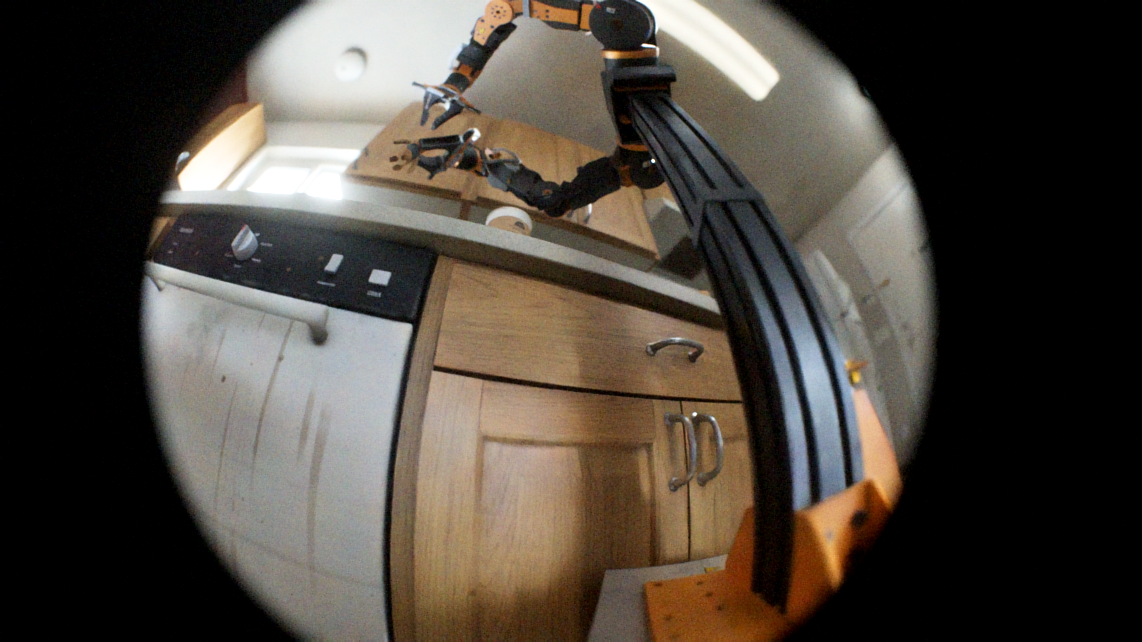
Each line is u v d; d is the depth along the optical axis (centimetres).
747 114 124.6
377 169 78.9
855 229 140.3
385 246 35.7
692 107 131.8
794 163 143.8
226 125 62.7
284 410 22.2
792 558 7.5
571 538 26.5
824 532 6.7
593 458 32.6
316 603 13.2
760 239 17.2
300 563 15.1
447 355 31.9
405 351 31.1
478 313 35.9
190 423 14.7
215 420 17.1
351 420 25.1
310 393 24.4
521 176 57.7
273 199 29.2
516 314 37.8
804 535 7.3
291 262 29.2
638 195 131.9
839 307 109.7
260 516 15.4
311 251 31.0
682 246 136.2
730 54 88.4
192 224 22.4
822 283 122.3
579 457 32.1
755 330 15.3
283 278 27.8
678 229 126.5
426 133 97.4
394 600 18.0
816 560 5.5
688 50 98.8
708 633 7.3
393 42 96.2
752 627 6.1
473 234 38.8
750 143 142.8
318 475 21.0
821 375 11.6
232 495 14.6
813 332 12.9
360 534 19.9
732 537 31.9
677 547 28.9
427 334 34.3
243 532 13.2
